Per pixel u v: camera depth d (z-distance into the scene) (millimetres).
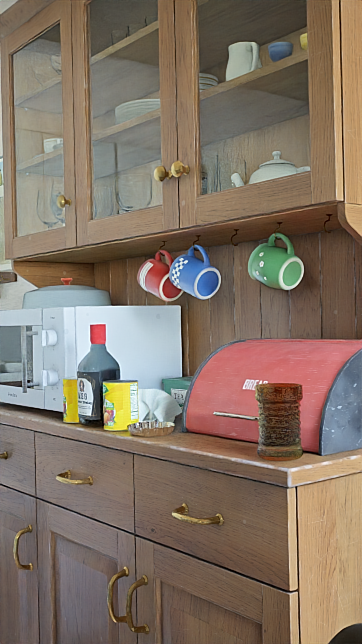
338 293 1615
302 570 1168
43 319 1864
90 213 1852
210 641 1309
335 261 1620
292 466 1156
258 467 1188
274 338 1770
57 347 1810
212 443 1386
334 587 1214
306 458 1218
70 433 1660
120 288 2285
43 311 1863
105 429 1582
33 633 1845
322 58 1249
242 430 1393
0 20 2173
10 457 1928
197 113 1518
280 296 1752
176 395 1889
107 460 1560
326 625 1201
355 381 1288
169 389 1910
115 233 1755
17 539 1819
